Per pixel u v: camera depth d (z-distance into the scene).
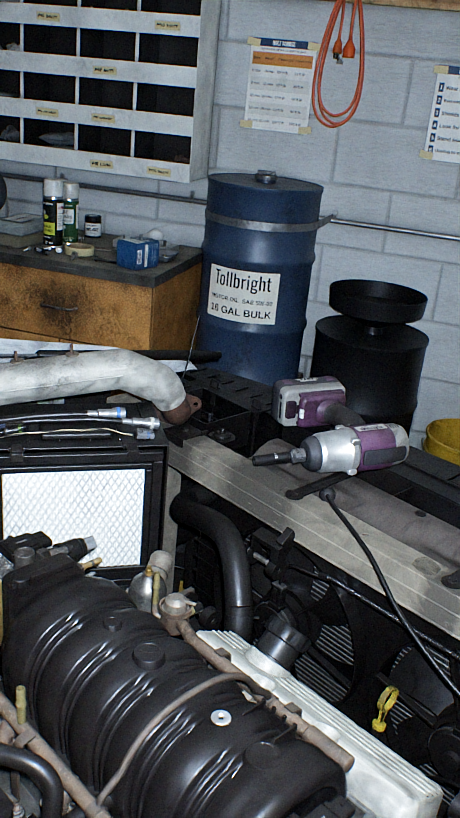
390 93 2.465
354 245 2.665
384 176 2.558
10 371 1.262
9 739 0.835
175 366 1.742
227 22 2.533
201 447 1.385
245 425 1.580
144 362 1.334
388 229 2.595
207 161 2.694
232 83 2.594
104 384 1.311
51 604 0.896
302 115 2.564
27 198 2.955
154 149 2.744
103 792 0.727
